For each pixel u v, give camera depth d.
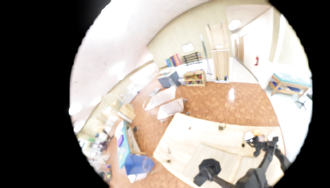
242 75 2.118
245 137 0.310
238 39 2.233
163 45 1.894
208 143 0.443
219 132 0.488
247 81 1.743
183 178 0.206
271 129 0.202
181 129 0.644
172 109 1.657
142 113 2.398
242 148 0.274
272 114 0.583
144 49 2.278
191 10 0.617
